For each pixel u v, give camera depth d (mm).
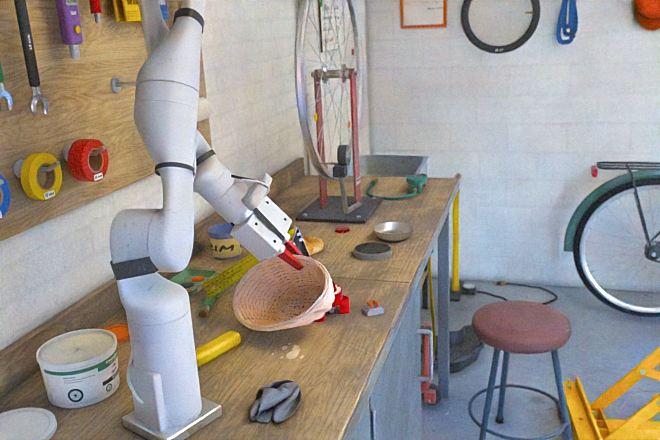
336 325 1339
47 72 1220
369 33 3558
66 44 1218
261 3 2200
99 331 1181
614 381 2720
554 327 2088
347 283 1544
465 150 3594
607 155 3397
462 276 3807
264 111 2256
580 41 3279
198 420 1016
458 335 3044
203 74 1791
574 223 3187
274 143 2353
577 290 3591
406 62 3547
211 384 1146
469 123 3546
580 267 3222
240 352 1251
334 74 1980
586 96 3344
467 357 2817
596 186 3456
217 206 1224
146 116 945
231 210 1222
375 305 1385
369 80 3631
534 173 3526
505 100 3460
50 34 1224
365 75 3581
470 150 3586
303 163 2593
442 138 3610
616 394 2379
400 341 1507
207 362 1214
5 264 1165
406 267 1621
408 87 3582
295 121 2553
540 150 3483
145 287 964
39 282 1247
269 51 2280
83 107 1320
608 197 3091
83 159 1236
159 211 938
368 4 3515
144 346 962
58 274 1297
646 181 3029
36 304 1242
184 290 996
